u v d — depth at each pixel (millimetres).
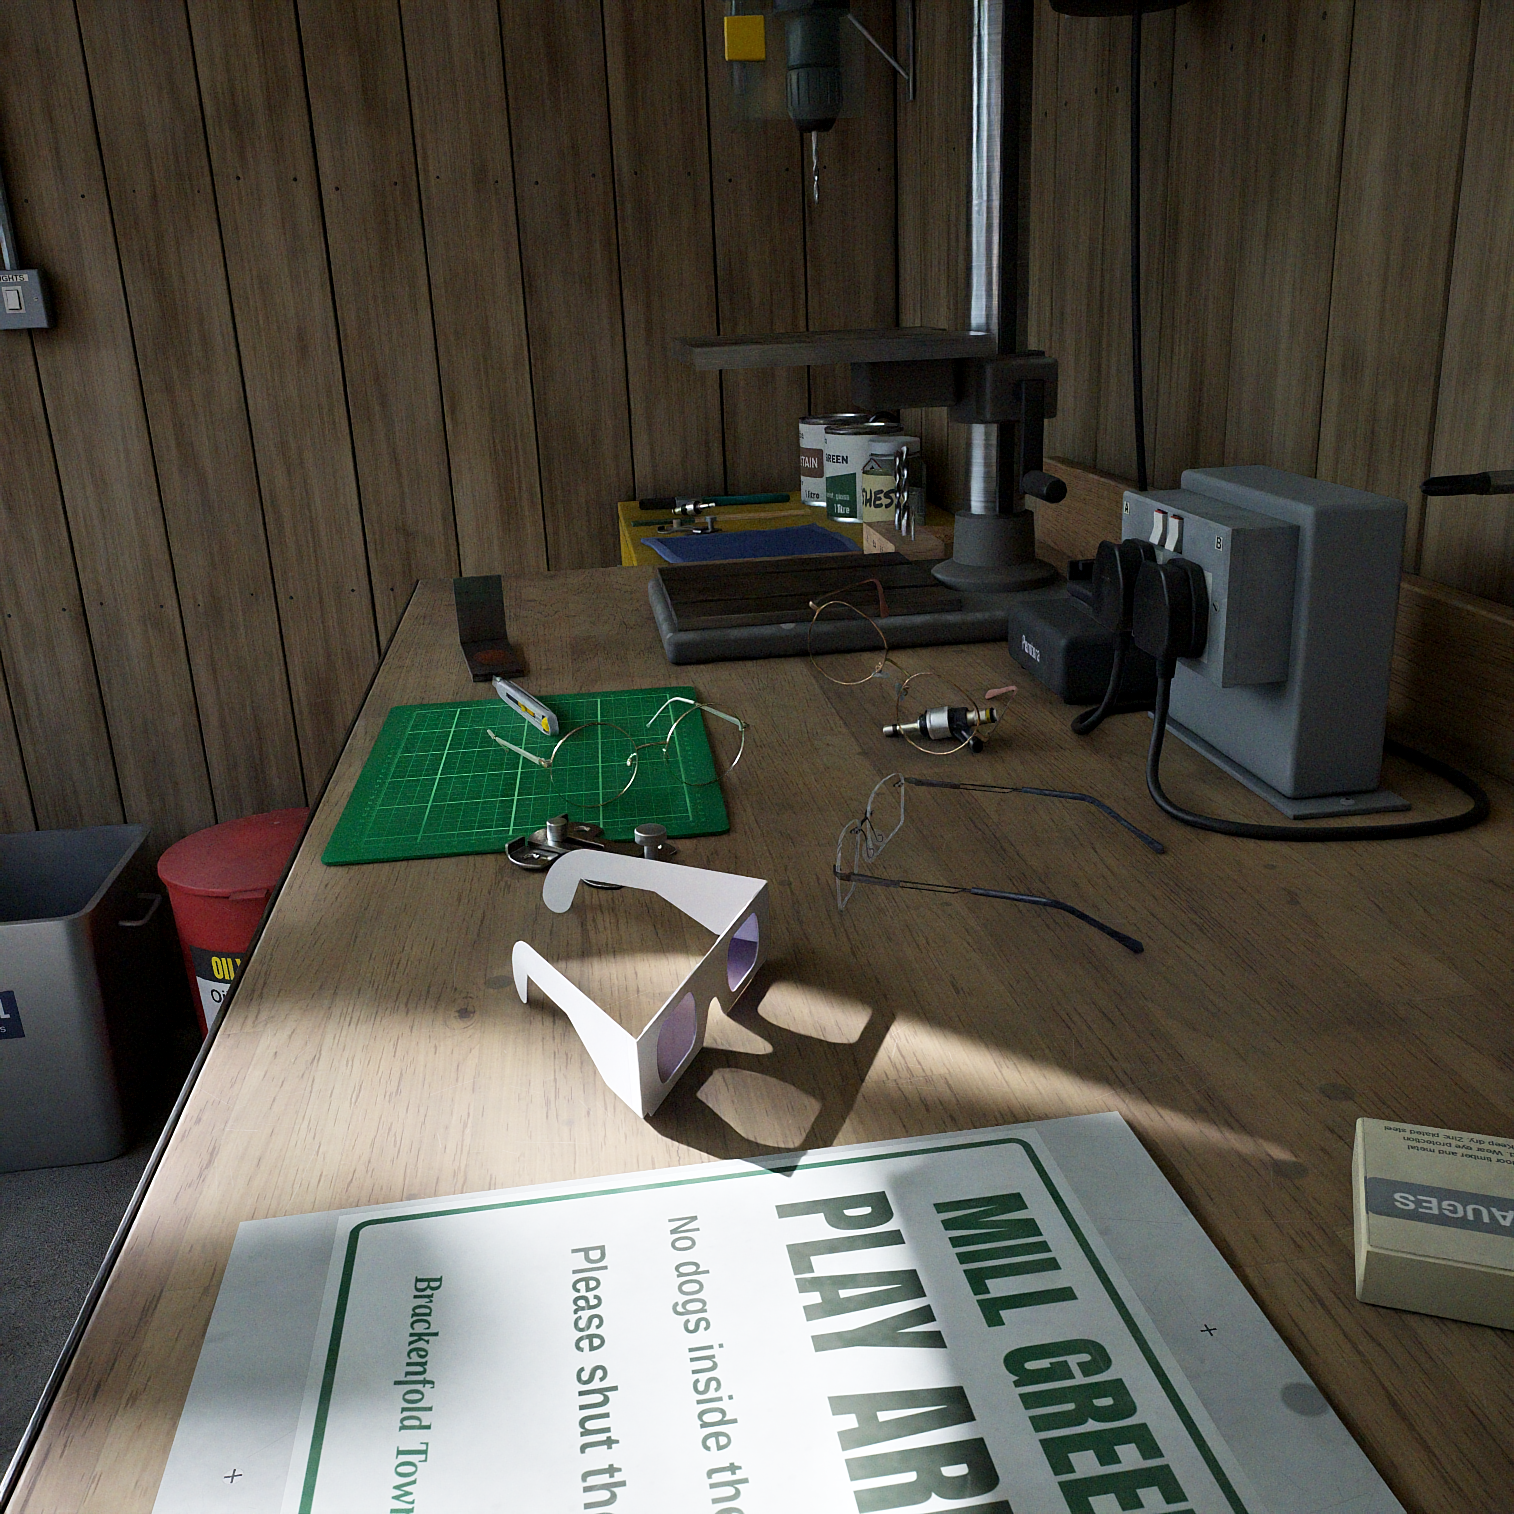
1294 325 1054
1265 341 1099
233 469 2193
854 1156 487
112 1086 2068
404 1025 594
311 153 2074
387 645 1233
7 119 2007
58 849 2275
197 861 2070
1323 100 990
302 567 2254
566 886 688
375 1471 365
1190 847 740
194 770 2330
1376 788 792
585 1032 544
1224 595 753
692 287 2204
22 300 2049
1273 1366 388
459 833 793
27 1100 2039
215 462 2186
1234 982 600
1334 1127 498
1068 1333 402
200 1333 422
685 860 751
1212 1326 403
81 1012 2004
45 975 1975
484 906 705
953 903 686
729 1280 430
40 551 2192
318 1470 366
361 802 848
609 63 2091
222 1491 362
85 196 2050
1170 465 1290
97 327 2105
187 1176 497
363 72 2051
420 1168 496
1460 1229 412
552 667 1141
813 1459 363
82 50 1995
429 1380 395
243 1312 425
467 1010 604
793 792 843
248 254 2104
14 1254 1900
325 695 2322
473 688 1091
